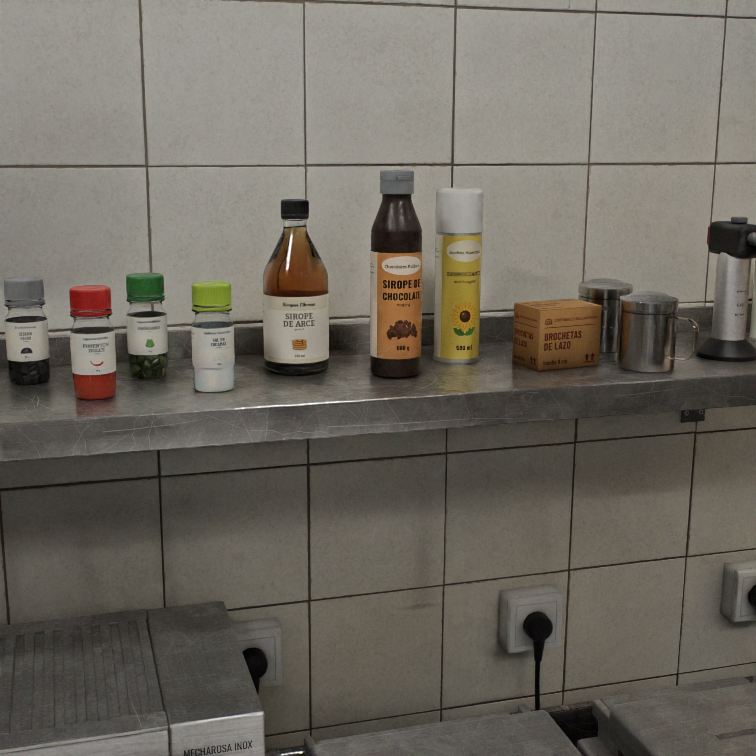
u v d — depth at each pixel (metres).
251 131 1.359
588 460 1.600
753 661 1.768
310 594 1.522
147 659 1.247
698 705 1.480
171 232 1.359
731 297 1.379
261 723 1.138
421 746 1.363
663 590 1.688
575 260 1.523
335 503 1.501
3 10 1.251
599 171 1.504
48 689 1.180
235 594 1.489
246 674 1.214
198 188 1.356
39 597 1.413
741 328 1.390
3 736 1.088
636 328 1.305
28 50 1.268
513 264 1.498
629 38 1.474
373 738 1.379
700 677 1.745
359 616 1.549
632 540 1.651
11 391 1.206
